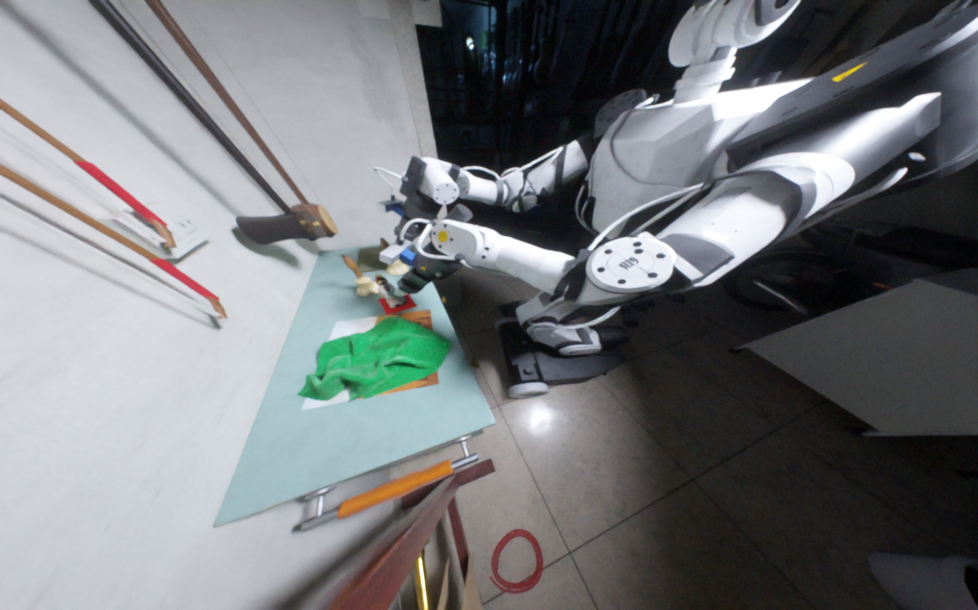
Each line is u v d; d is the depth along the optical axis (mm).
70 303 225
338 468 311
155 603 207
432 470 377
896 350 784
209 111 554
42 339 202
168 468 248
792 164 181
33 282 209
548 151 3771
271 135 626
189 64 495
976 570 570
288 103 588
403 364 445
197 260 375
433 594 613
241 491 290
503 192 560
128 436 229
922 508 758
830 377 943
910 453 889
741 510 752
